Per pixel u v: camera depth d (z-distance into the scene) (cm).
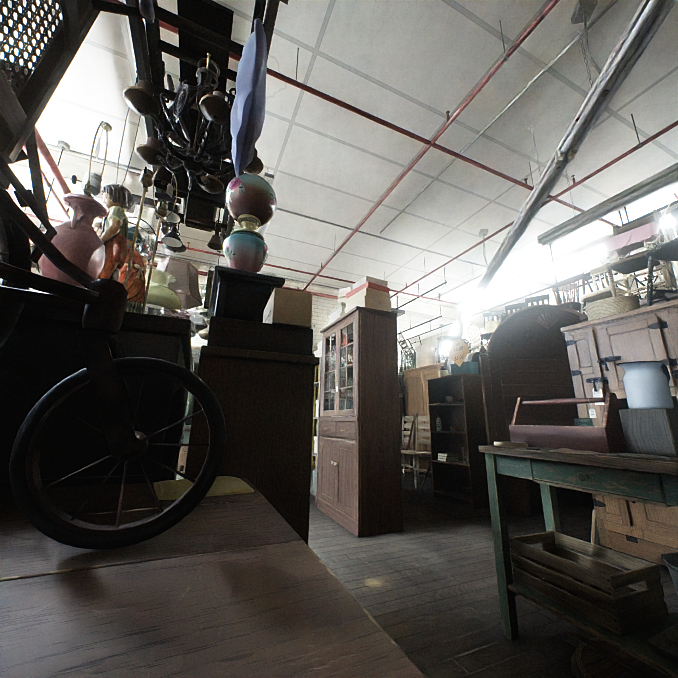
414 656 121.0
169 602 20.6
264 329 80.8
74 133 294.7
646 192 264.8
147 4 60.1
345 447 280.9
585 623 110.0
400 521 260.5
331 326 344.4
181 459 425.5
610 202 282.7
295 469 76.8
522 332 341.2
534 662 119.1
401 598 160.5
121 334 63.4
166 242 196.6
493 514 145.0
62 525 27.1
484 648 126.0
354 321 295.1
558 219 405.8
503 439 316.0
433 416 403.9
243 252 141.3
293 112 270.7
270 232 445.4
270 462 74.8
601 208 290.7
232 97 119.1
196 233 451.1
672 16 202.8
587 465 115.1
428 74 239.2
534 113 267.8
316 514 300.5
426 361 556.7
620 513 214.0
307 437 79.7
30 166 54.3
